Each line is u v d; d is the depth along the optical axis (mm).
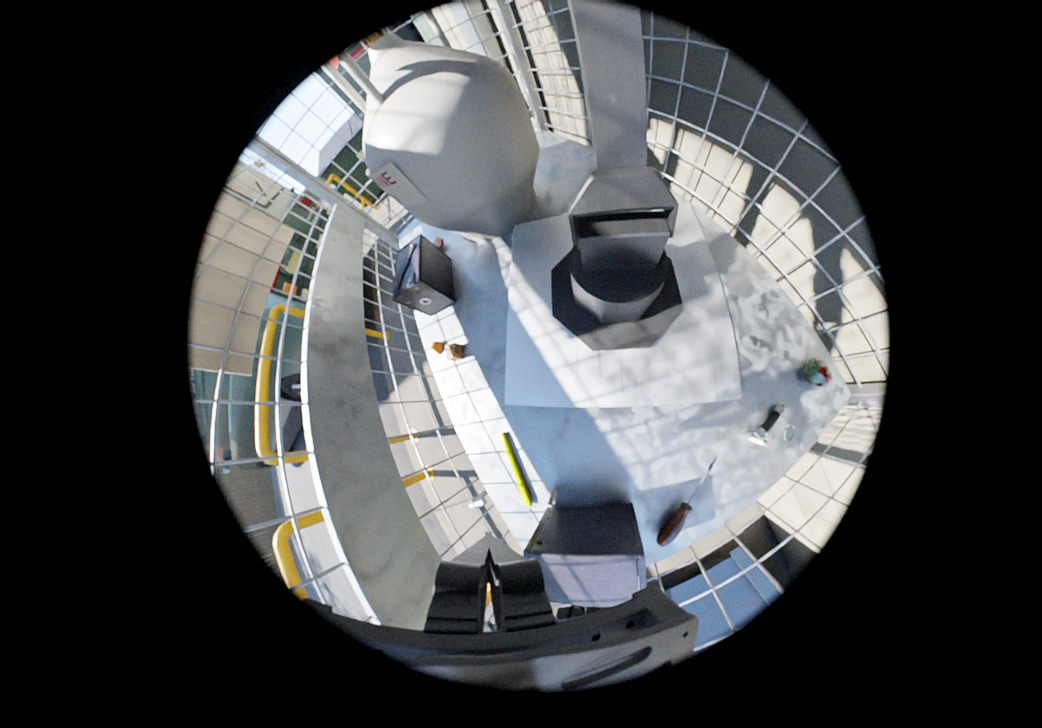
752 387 204
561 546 160
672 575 634
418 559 140
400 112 133
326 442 144
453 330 382
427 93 125
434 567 145
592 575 130
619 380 263
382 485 171
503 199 290
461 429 331
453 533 1077
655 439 237
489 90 147
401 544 139
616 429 258
